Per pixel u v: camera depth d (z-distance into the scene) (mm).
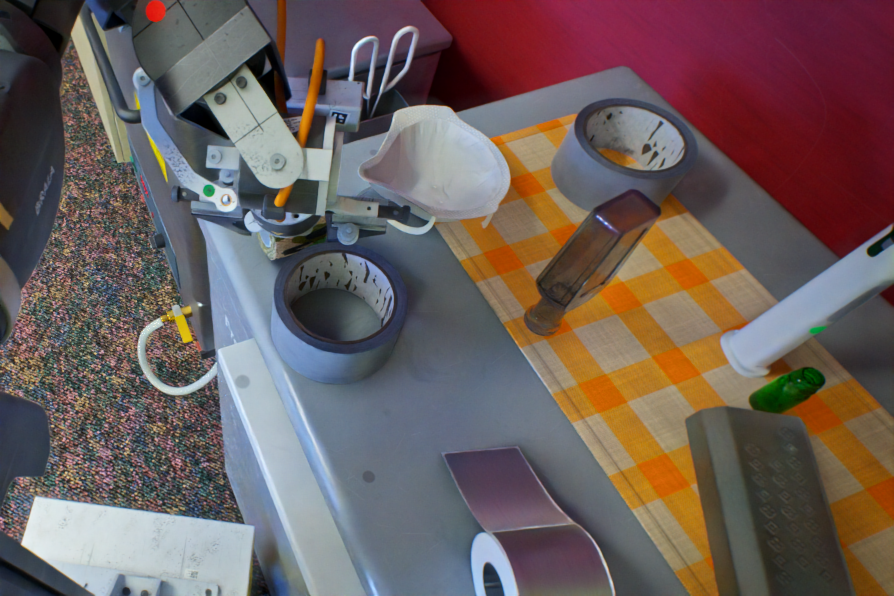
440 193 601
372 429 484
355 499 456
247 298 555
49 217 293
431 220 538
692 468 458
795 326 447
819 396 484
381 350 474
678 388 491
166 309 1615
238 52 317
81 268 1693
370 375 508
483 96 1135
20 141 234
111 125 1641
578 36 896
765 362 481
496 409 489
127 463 1402
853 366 498
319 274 534
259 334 539
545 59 968
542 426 481
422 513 449
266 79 400
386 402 496
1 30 264
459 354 516
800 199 681
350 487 461
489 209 532
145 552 849
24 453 255
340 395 500
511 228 580
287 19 918
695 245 563
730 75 712
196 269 1142
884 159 599
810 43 629
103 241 1740
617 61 847
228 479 1375
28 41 269
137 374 1519
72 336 1581
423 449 474
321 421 489
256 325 543
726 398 485
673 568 423
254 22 314
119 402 1481
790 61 651
